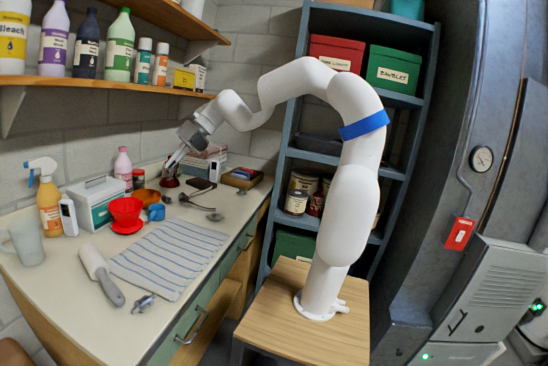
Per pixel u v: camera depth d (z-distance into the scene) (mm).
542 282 531
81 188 580
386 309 851
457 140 626
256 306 551
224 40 1066
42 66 365
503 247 576
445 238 682
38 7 369
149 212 725
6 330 384
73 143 635
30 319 413
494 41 494
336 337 475
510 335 1050
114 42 544
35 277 360
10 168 426
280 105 1355
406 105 923
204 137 698
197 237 685
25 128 452
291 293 616
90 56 485
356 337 475
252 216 926
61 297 346
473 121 563
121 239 595
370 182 362
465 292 636
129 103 855
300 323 512
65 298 348
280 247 1192
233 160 1521
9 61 278
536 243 542
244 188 1158
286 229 1215
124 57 581
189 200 941
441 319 703
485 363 744
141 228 674
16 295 386
